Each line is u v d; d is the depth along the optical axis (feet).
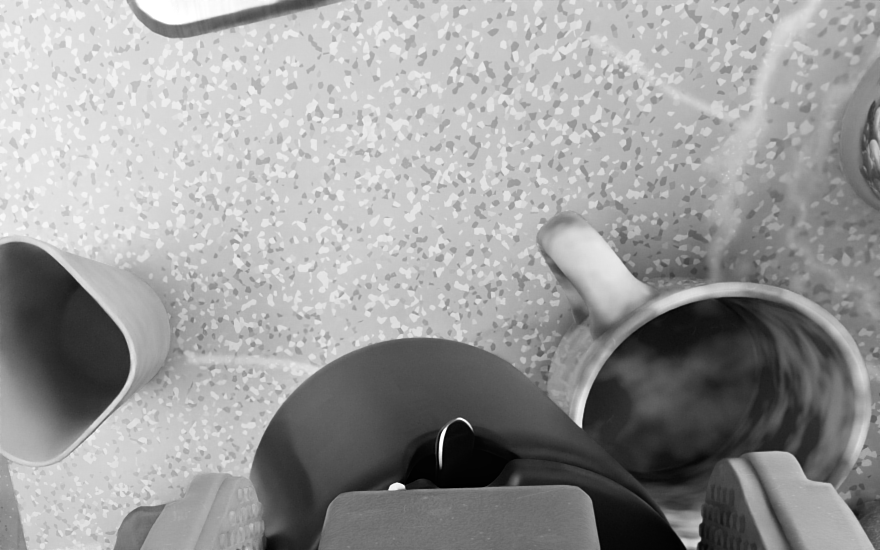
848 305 1.277
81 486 1.516
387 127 1.307
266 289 1.387
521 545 0.377
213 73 1.325
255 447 1.452
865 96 1.166
